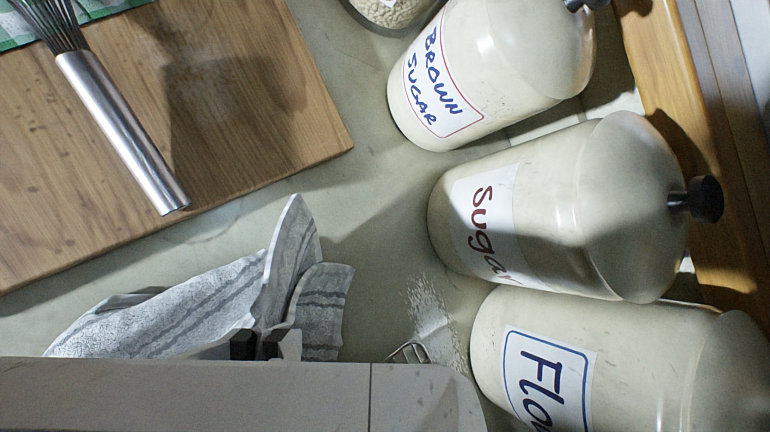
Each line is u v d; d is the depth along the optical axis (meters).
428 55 0.275
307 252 0.279
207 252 0.267
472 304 0.391
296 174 0.305
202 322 0.246
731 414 0.199
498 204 0.263
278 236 0.218
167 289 0.252
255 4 0.281
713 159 0.256
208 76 0.259
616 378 0.238
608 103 0.339
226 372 0.112
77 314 0.227
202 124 0.255
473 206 0.292
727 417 0.198
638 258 0.207
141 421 0.089
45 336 0.219
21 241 0.203
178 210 0.240
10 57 0.207
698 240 0.287
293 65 0.292
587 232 0.200
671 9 0.239
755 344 0.226
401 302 0.347
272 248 0.208
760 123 0.303
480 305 0.397
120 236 0.226
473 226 0.293
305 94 0.295
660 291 0.230
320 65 0.325
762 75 0.292
